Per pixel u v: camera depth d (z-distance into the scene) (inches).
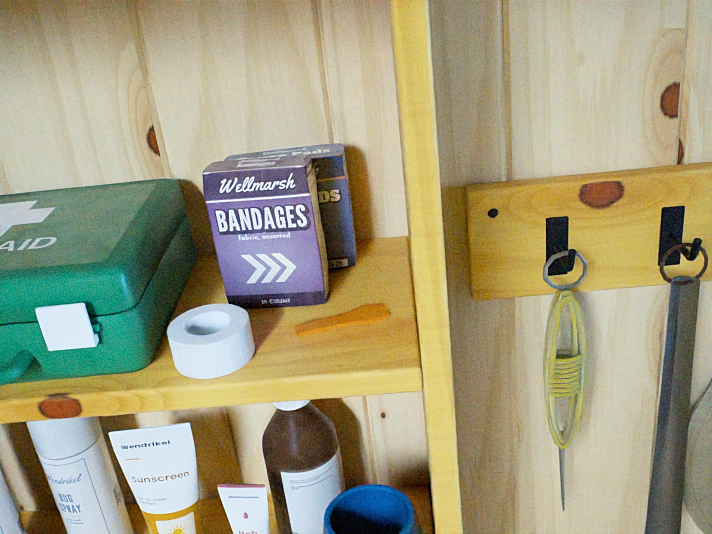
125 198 22.23
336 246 22.87
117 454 24.68
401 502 24.17
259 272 20.96
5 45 22.62
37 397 18.71
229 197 20.03
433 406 18.40
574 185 23.39
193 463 24.92
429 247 16.53
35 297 18.09
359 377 18.17
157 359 19.68
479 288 25.04
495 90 22.93
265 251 20.65
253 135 23.72
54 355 18.81
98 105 23.37
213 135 23.75
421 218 16.23
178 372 19.01
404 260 23.30
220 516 29.23
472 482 29.75
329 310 21.01
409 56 14.73
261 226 20.33
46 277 17.97
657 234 24.07
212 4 22.01
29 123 23.66
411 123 15.31
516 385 27.68
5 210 22.42
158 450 24.64
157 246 20.61
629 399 27.86
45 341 18.26
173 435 24.46
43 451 25.04
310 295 21.15
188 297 22.64
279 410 25.16
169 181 23.23
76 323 18.01
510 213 23.84
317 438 25.16
